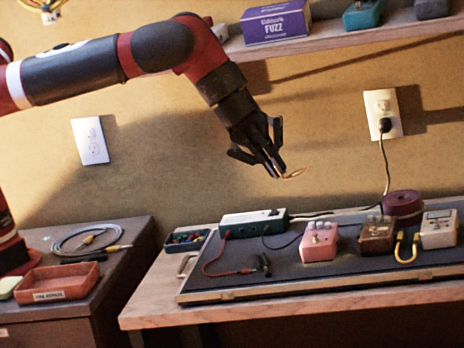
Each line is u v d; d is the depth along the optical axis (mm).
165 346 3069
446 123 2819
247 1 2821
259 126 2378
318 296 2533
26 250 2896
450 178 2864
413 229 2656
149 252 3039
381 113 2840
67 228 3097
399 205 2658
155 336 3013
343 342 3079
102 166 3054
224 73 2358
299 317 3082
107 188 3072
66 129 3039
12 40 2986
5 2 2954
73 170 3075
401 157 2872
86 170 3067
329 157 2912
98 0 2900
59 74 2270
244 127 2388
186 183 3019
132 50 2241
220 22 2853
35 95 2292
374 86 2826
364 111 2852
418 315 3007
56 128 3044
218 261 2720
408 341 3038
